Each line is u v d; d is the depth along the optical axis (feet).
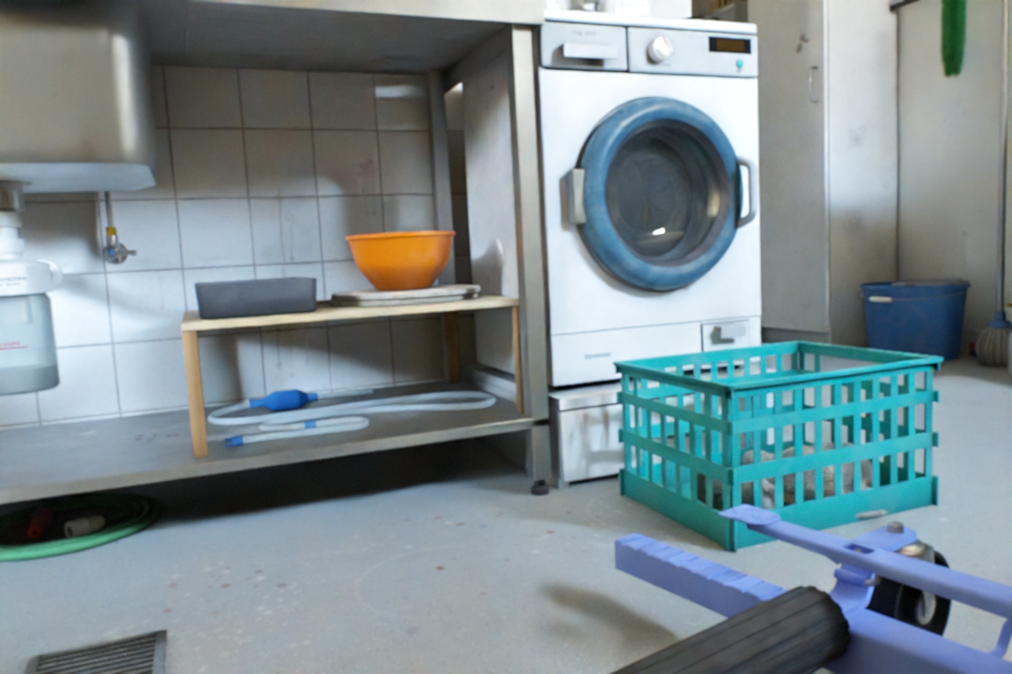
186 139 5.606
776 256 10.902
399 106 6.159
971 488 4.520
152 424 5.154
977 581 2.124
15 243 4.296
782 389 3.818
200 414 4.143
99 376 5.521
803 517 3.936
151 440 4.659
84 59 3.867
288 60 5.440
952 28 9.230
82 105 3.886
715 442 4.947
